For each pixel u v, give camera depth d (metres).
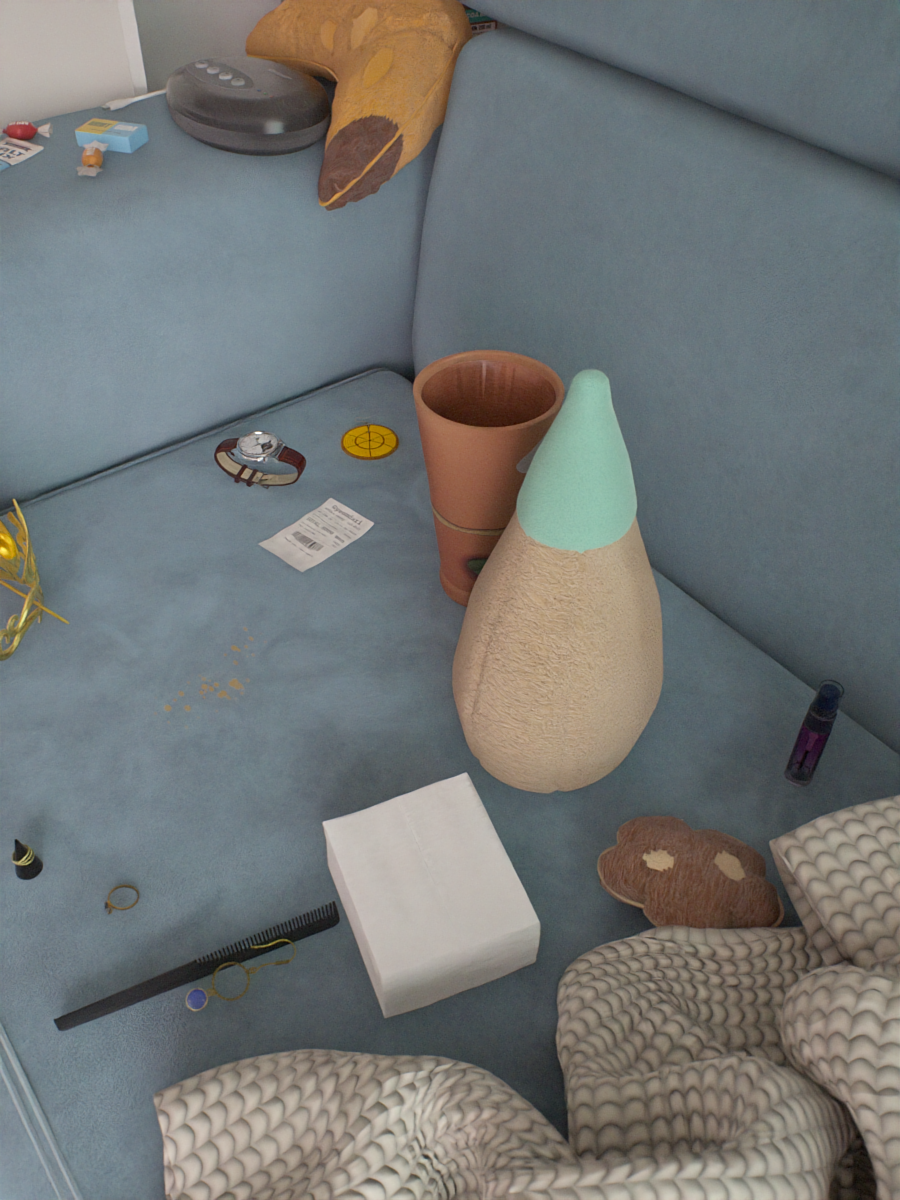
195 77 1.084
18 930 0.693
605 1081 0.553
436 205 1.069
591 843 0.743
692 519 0.918
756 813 0.761
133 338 1.012
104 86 1.229
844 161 0.781
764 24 0.748
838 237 0.747
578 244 0.933
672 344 0.876
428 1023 0.651
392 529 0.987
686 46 0.793
